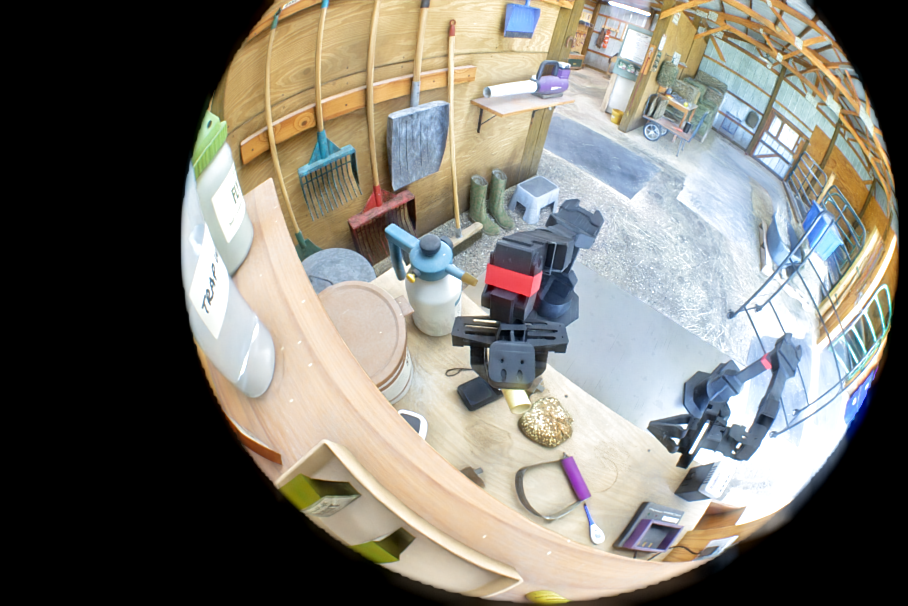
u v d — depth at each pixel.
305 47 0.589
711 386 0.765
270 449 0.076
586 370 0.835
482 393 0.561
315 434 0.123
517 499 0.419
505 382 0.266
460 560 0.084
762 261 2.817
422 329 0.632
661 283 2.191
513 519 0.124
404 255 0.575
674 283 2.223
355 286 0.479
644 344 0.940
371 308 0.463
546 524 0.380
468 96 1.542
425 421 0.480
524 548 0.105
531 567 0.090
